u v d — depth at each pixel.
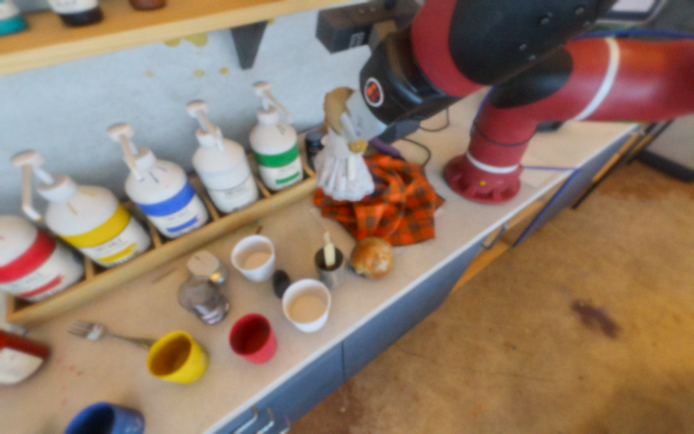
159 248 0.620
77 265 0.585
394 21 0.288
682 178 2.067
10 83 0.473
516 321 1.444
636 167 2.179
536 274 1.611
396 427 1.174
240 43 0.585
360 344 0.864
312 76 0.784
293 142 0.666
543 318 1.451
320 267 0.613
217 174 0.599
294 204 0.765
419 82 0.224
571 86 0.468
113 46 0.372
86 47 0.359
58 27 0.384
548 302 1.505
